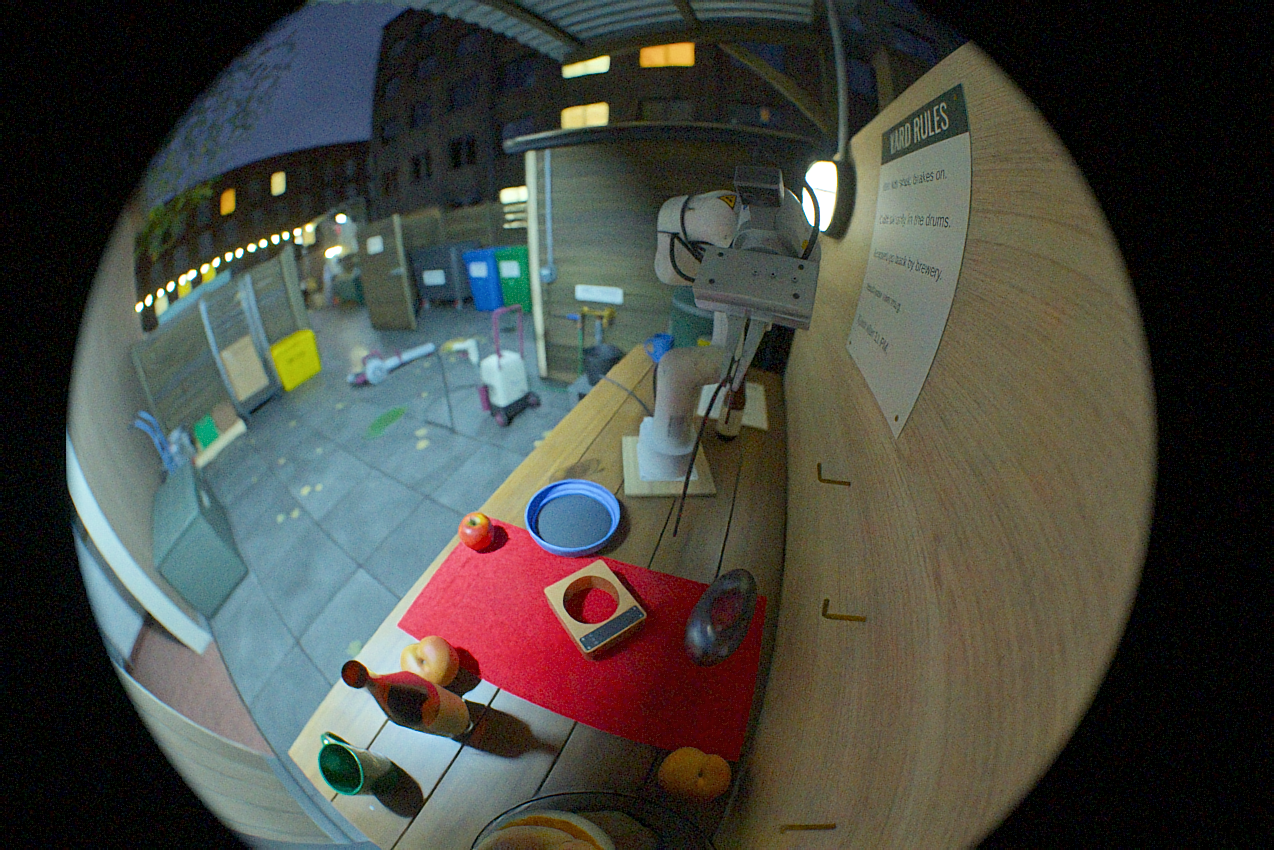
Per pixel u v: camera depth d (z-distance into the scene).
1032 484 0.081
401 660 0.352
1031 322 0.079
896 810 0.055
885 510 0.267
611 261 2.184
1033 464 0.082
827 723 0.199
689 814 0.246
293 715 0.689
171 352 1.428
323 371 3.498
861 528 0.310
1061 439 0.059
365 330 4.827
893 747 0.103
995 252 0.102
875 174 0.312
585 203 1.972
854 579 0.286
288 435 2.343
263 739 0.490
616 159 1.704
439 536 1.647
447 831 0.194
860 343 0.419
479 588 0.526
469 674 0.407
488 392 2.378
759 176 0.216
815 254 0.322
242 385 2.550
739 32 0.461
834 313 0.589
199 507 0.902
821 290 0.727
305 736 0.236
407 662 0.348
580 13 0.442
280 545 1.419
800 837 0.105
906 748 0.092
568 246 2.221
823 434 0.551
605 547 0.612
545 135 1.651
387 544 1.567
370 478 1.965
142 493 0.608
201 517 0.861
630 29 0.570
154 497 0.755
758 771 0.255
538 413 2.601
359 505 1.768
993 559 0.101
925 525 0.190
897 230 0.272
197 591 0.754
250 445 2.202
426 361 3.480
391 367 3.186
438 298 5.091
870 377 0.368
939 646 0.120
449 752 0.302
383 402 2.767
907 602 0.179
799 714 0.258
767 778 0.226
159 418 1.357
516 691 0.391
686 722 0.359
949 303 0.180
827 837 0.082
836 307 0.577
